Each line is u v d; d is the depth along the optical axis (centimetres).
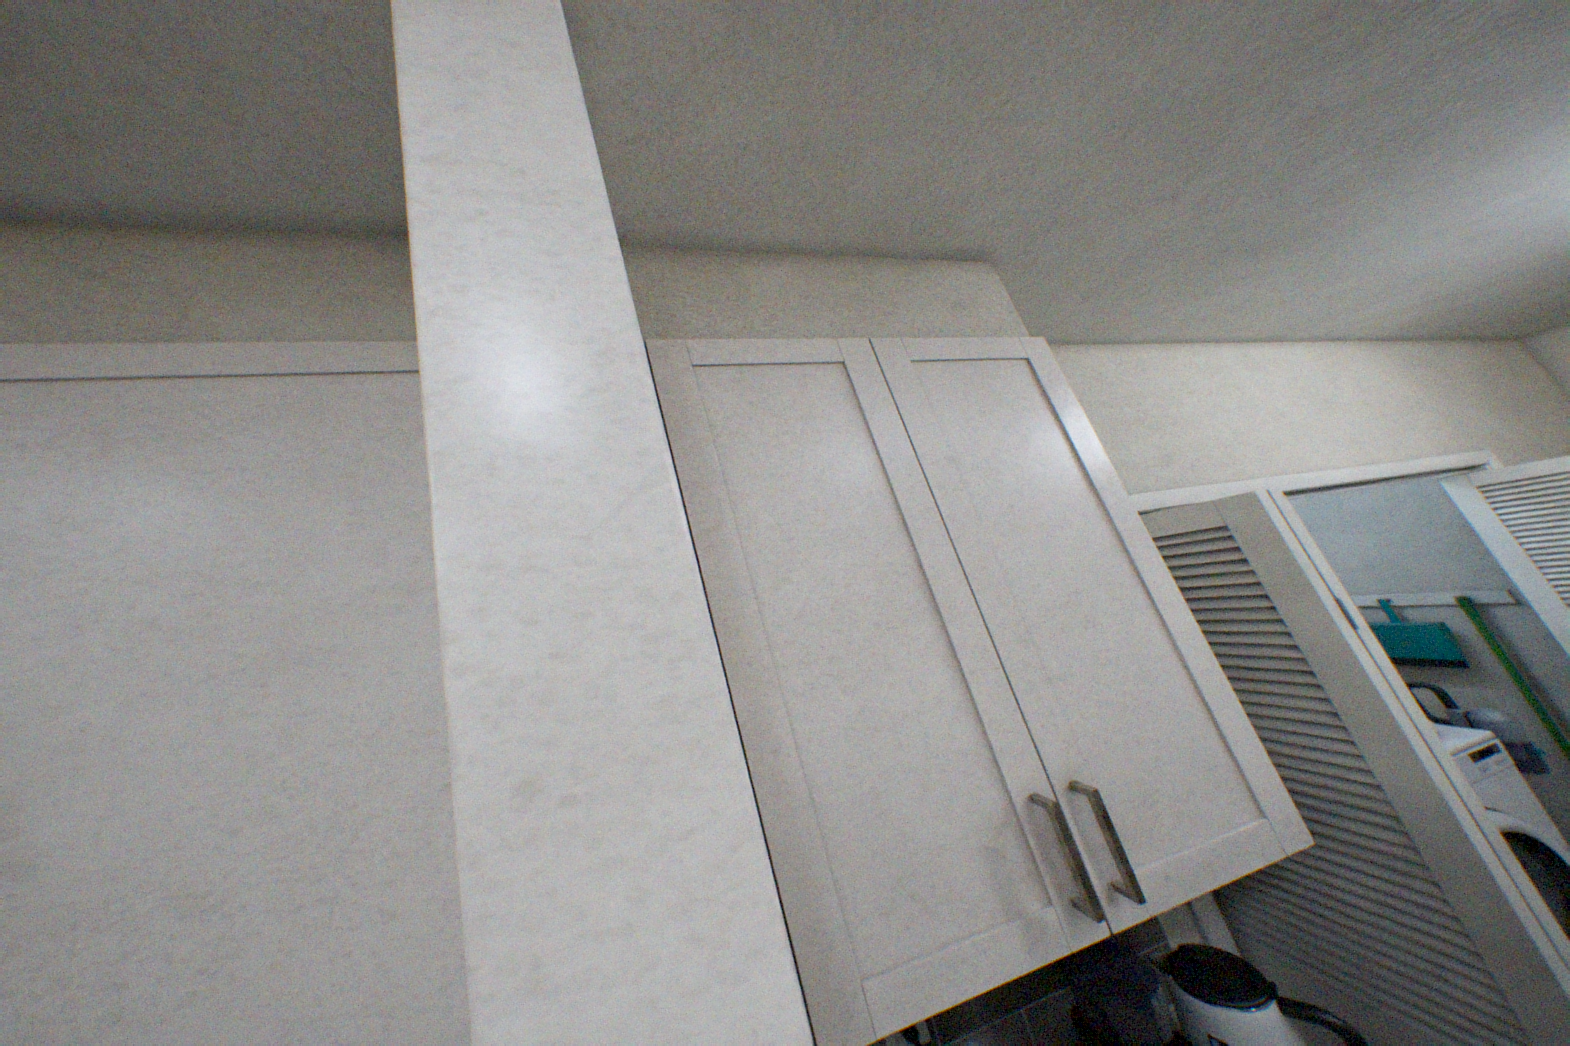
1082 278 106.9
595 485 21.1
